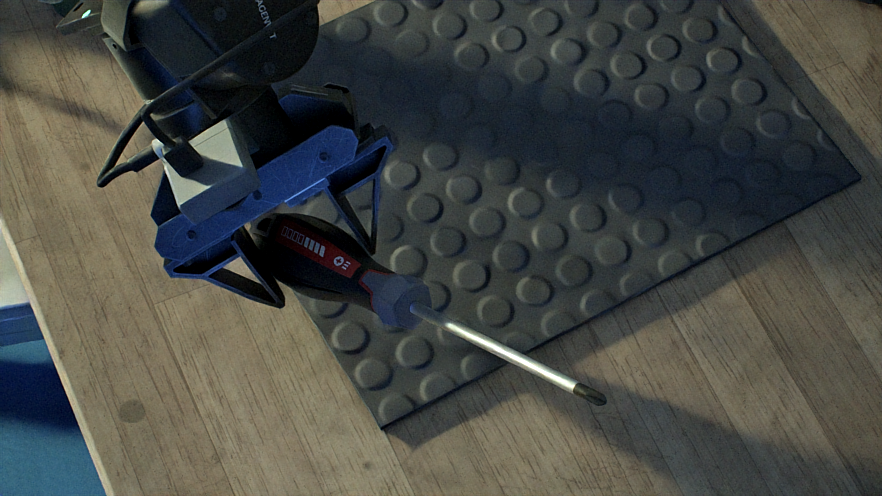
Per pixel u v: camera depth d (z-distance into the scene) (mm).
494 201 1152
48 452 2053
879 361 1112
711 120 1182
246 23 950
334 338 1107
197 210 929
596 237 1142
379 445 1081
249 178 925
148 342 1108
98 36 1206
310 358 1105
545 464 1078
